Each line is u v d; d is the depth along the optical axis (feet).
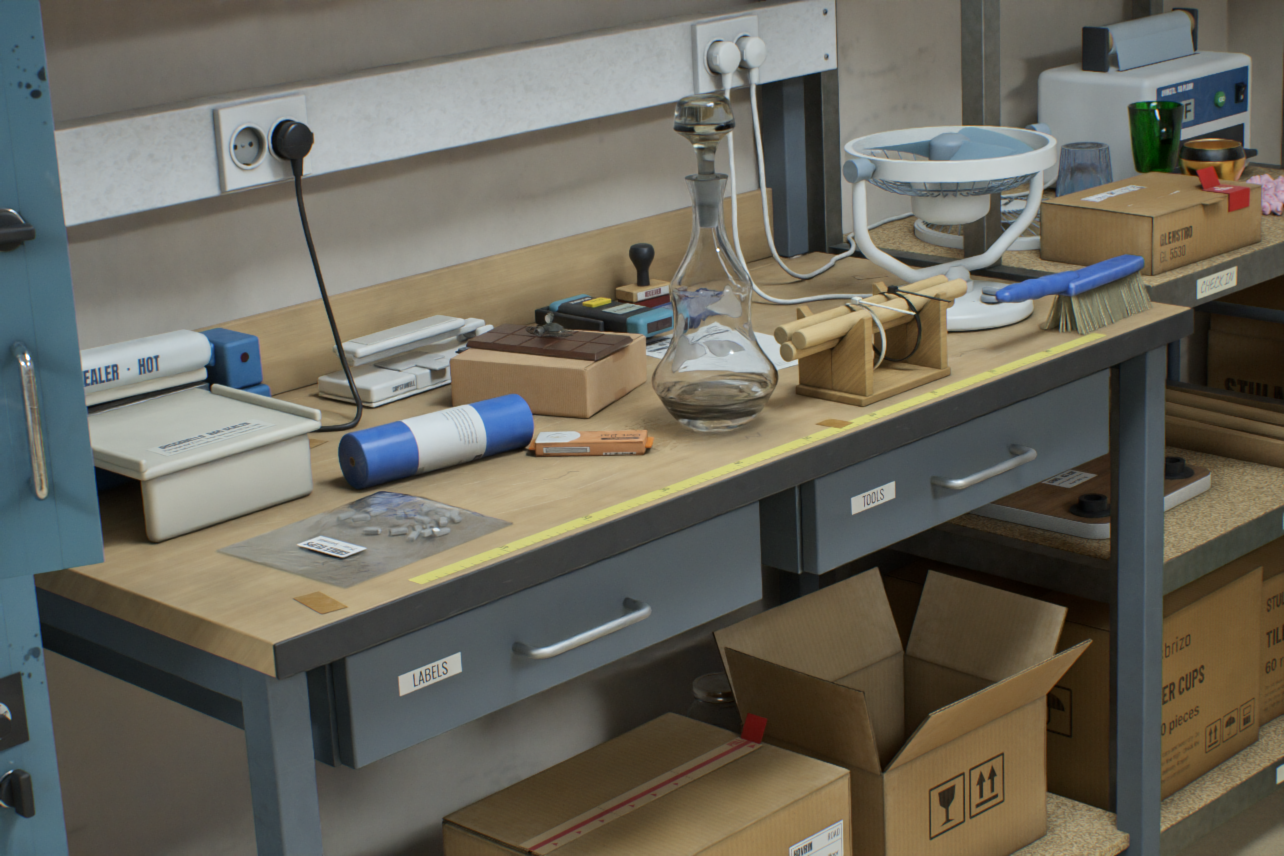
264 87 8.208
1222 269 9.911
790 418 8.012
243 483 7.248
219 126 7.893
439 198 9.152
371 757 6.754
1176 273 9.741
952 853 9.383
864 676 10.006
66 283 5.658
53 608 7.117
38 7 5.484
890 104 10.987
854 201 8.847
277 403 7.505
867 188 10.967
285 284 8.698
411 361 8.622
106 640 6.945
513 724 9.895
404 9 8.884
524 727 9.944
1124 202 9.914
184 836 8.776
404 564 6.795
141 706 8.545
